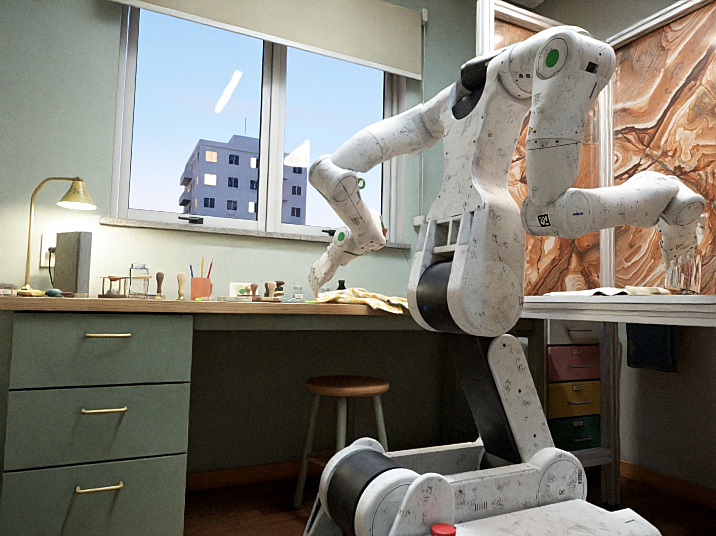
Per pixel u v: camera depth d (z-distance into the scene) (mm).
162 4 1965
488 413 1039
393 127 1208
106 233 1899
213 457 2027
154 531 1316
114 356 1296
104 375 1284
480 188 978
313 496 1957
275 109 2298
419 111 1237
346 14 2324
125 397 1302
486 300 938
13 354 1201
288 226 2313
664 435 2129
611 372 1925
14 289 1395
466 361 1038
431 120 1206
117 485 1284
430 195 2563
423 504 823
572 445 2158
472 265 928
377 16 2398
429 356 2509
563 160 842
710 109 1700
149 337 1335
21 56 1808
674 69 1819
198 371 2019
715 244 1663
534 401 1021
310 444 1834
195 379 2013
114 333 1299
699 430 2005
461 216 1004
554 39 857
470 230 976
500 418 1008
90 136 1892
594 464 1859
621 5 2424
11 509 1184
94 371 1274
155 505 1320
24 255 1780
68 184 1852
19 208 1781
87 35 1906
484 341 987
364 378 1927
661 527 1753
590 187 2012
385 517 821
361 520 813
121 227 1923
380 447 1061
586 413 2205
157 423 1333
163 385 1344
